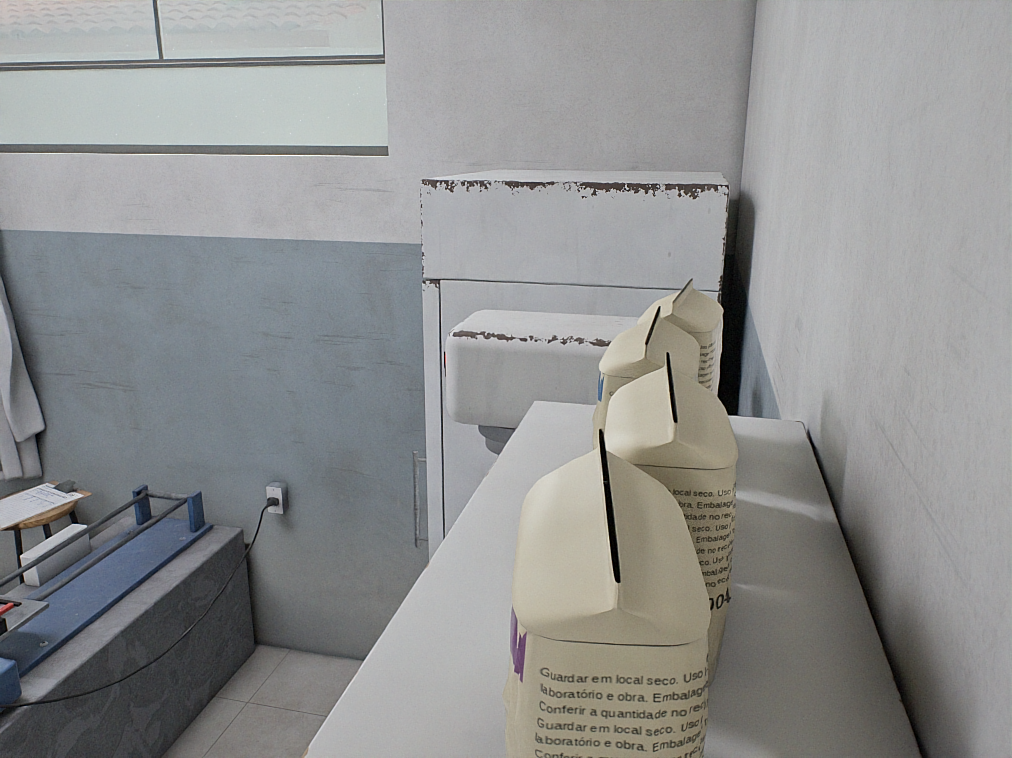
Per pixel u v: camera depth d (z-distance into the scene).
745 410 1.408
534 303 1.610
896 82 0.459
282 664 2.857
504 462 0.601
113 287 2.689
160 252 2.610
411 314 2.465
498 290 1.620
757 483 0.566
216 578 2.644
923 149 0.392
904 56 0.444
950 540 0.314
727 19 2.039
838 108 0.653
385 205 2.388
